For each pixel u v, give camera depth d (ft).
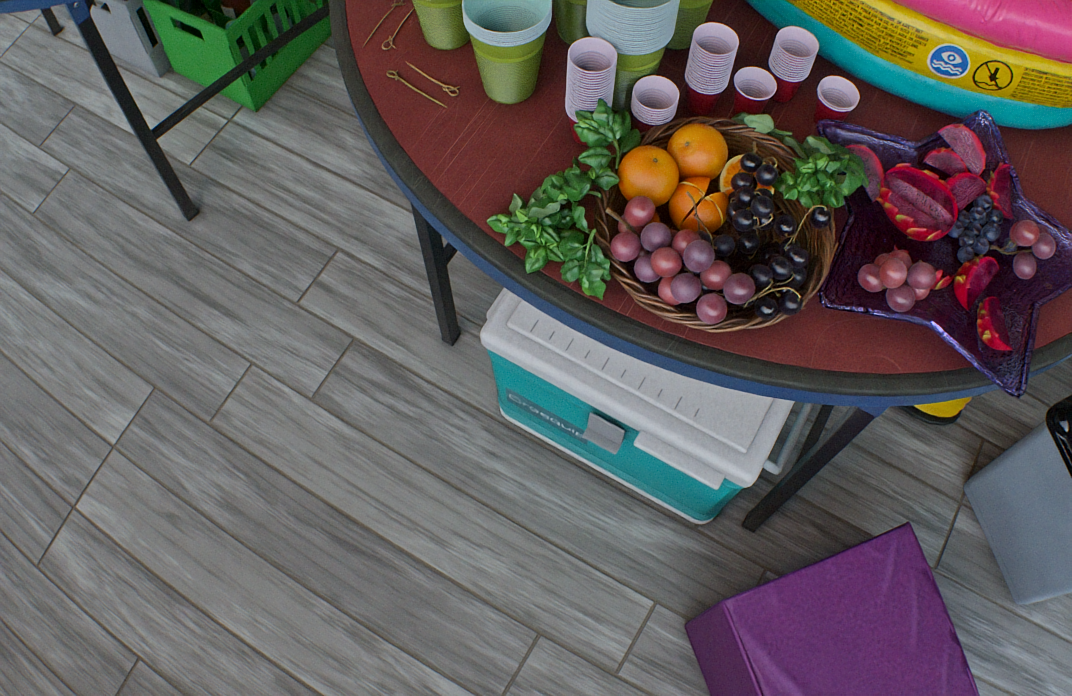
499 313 4.278
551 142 3.213
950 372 2.874
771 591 3.890
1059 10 2.650
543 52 3.399
